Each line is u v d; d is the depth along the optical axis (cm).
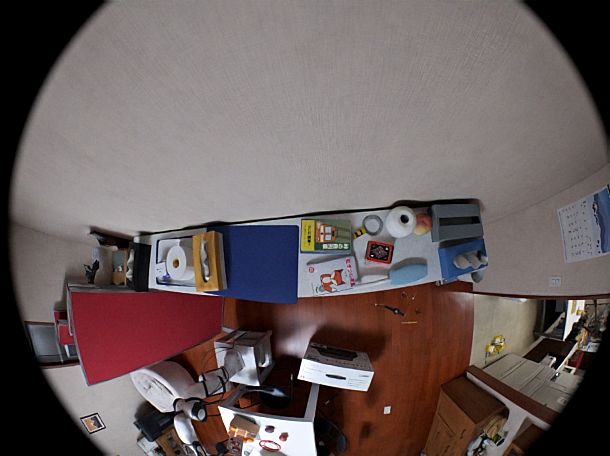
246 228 72.5
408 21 9.0
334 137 29.6
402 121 25.0
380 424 129.9
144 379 111.9
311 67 16.2
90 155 16.6
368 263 64.9
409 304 163.0
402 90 18.9
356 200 60.7
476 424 50.5
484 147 27.9
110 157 20.4
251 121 24.0
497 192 53.4
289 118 24.5
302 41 12.7
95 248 113.0
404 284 60.8
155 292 91.4
